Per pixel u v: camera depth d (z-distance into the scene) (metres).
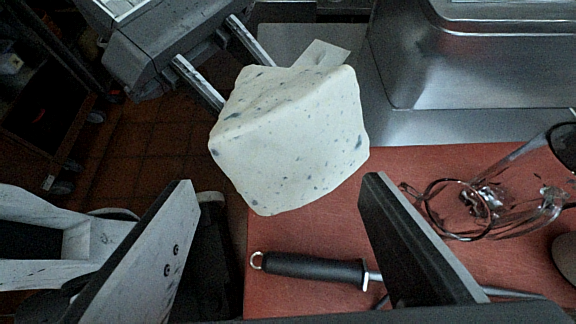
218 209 1.037
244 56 0.185
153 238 0.067
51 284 0.431
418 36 0.379
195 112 1.534
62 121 1.190
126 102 1.560
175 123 1.485
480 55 0.371
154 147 1.391
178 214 0.084
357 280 0.264
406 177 0.362
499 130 0.472
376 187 0.087
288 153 0.119
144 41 0.133
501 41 0.350
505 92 0.454
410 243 0.063
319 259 0.271
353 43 0.602
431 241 0.062
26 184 0.953
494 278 0.294
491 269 0.299
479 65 0.390
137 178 1.288
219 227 0.985
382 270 0.081
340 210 0.332
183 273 0.910
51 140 1.132
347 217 0.328
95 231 0.463
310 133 0.116
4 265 0.319
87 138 1.408
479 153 0.389
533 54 0.374
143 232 0.067
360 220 0.326
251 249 0.303
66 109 1.230
